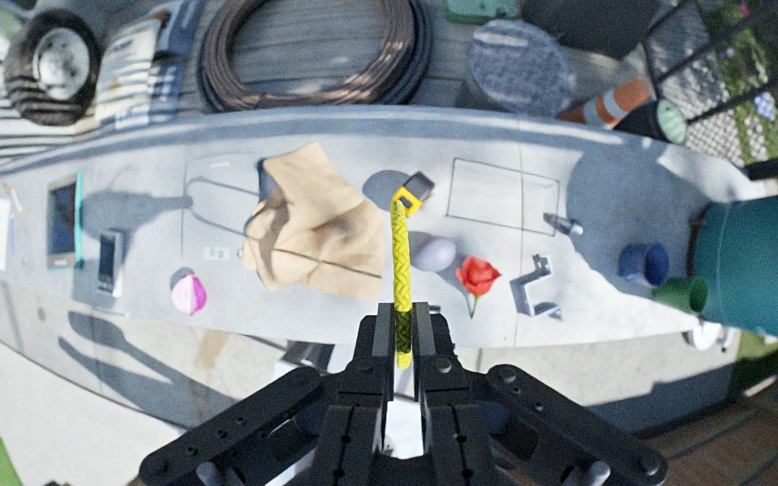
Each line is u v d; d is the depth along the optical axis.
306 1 1.148
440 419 0.065
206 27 1.187
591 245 0.548
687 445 1.089
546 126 0.560
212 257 0.589
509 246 0.563
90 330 1.710
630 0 0.689
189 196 0.597
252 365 1.602
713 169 0.514
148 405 1.660
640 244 0.498
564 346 1.472
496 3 1.004
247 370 1.604
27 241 0.672
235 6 1.025
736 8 1.280
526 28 0.705
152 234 0.622
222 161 0.592
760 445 0.682
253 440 0.069
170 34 1.121
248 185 0.586
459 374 0.085
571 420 0.062
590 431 0.057
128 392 1.675
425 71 1.054
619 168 0.544
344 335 0.584
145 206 0.625
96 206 0.641
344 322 0.584
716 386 1.327
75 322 1.726
